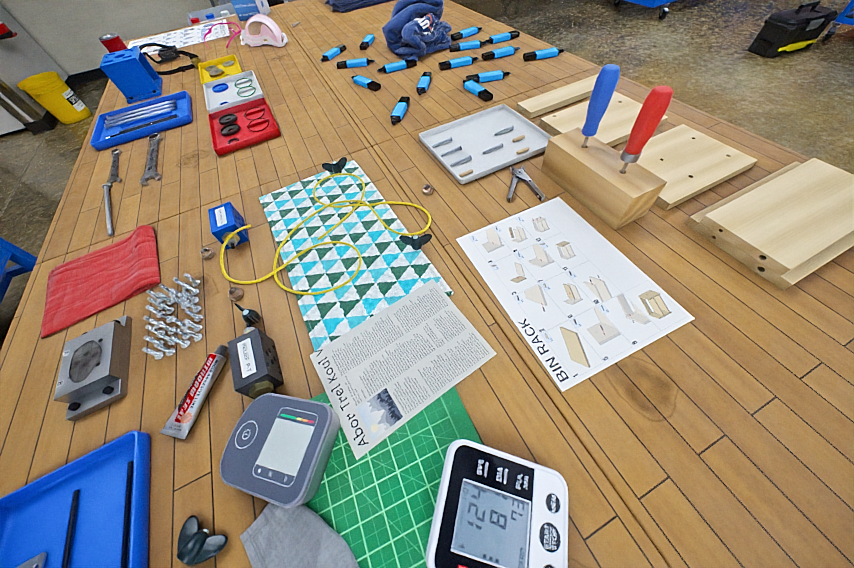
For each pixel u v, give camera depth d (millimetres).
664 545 285
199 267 543
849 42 2649
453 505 274
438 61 979
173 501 339
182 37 1376
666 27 3172
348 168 672
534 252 498
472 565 255
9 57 2881
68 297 519
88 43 3497
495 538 270
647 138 432
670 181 545
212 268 539
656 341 397
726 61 2639
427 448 346
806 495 297
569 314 429
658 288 441
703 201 532
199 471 355
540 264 483
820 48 2631
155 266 543
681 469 317
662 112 402
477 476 289
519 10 3877
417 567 289
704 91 2389
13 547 325
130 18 3506
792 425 331
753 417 339
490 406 369
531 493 291
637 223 516
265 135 770
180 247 577
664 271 457
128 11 3464
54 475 350
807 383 354
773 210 467
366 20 1292
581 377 378
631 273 459
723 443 327
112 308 506
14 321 508
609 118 678
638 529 293
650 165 575
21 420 408
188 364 435
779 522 288
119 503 340
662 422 343
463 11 1252
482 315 440
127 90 980
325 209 598
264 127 817
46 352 467
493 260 496
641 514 300
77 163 796
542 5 3913
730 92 2349
